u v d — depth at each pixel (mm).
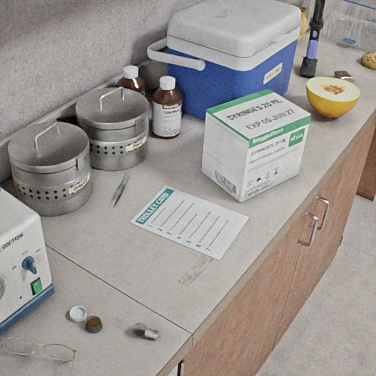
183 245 1054
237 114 1133
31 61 1130
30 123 1208
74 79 1278
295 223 1287
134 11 1364
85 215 1108
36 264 849
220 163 1173
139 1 1364
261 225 1112
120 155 1209
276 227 1110
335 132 1427
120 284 964
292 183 1233
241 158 1104
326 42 1950
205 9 1376
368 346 1927
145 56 1492
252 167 1121
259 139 1083
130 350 851
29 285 855
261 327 1456
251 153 1091
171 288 963
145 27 1435
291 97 1571
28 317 888
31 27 1088
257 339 1480
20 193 1082
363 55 1805
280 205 1167
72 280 964
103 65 1350
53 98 1241
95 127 1162
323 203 1496
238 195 1160
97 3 1232
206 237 1073
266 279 1263
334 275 2221
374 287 2172
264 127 1097
